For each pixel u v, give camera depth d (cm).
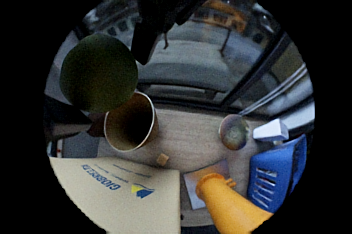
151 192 9.5
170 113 31.6
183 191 20.1
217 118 30.6
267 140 21.4
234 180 20.3
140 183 11.6
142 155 25.2
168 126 29.5
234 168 22.4
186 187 20.7
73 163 5.4
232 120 19.5
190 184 20.2
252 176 17.7
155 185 12.2
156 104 77.2
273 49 9.8
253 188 14.1
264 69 19.8
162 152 25.9
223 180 17.9
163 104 77.2
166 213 5.1
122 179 10.9
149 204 6.4
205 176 20.6
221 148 26.0
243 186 18.4
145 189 10.0
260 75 23.8
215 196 11.2
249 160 22.8
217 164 22.5
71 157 17.8
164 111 31.9
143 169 19.6
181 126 29.5
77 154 24.1
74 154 21.3
